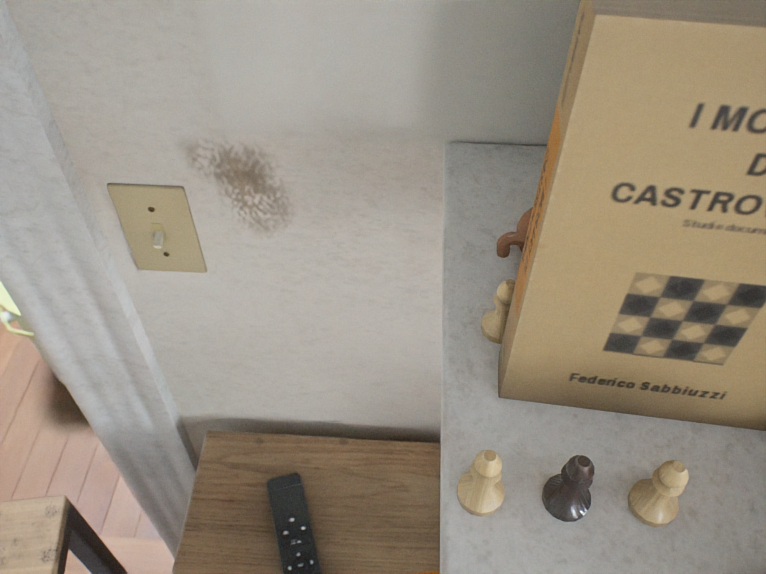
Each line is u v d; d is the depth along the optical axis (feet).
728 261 1.001
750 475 1.257
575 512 1.188
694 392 1.251
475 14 1.594
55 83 1.808
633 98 0.826
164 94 1.812
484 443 1.296
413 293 2.359
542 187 1.015
